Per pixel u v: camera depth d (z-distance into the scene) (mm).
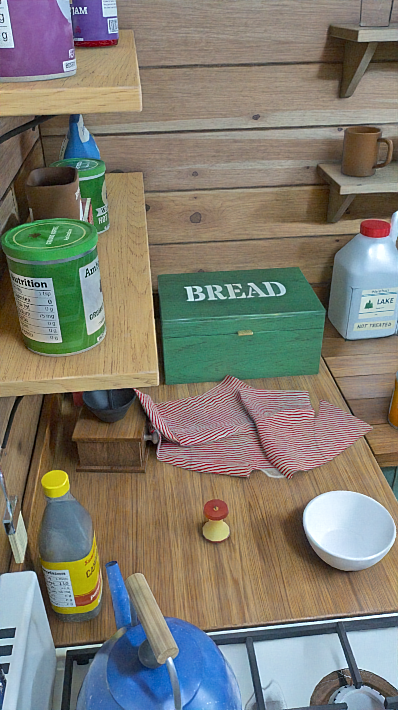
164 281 1411
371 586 880
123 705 581
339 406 1258
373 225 1393
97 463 1094
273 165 1433
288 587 881
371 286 1403
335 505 960
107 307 802
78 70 609
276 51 1299
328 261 1587
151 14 1237
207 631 827
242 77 1320
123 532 975
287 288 1368
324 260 1584
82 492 1054
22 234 668
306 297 1327
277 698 750
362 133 1276
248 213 1492
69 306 663
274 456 1105
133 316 779
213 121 1364
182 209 1469
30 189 714
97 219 1027
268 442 1131
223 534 951
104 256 956
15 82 536
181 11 1239
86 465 1097
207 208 1475
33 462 1007
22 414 982
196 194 1453
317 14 1268
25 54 524
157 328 1560
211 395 1271
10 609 662
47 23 523
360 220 1533
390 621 810
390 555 927
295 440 1159
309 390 1310
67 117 1327
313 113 1377
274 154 1418
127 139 1366
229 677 641
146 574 904
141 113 1339
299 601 860
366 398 1283
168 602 862
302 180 1460
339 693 741
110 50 807
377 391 1303
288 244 1548
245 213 1491
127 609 720
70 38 554
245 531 973
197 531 974
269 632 798
